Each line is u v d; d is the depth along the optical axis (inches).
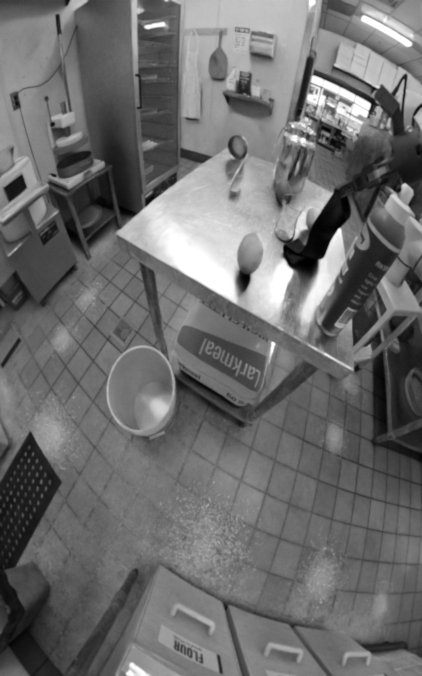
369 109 263.45
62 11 26.81
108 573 17.47
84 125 54.98
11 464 22.25
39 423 29.81
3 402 28.95
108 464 29.54
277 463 33.16
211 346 27.66
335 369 11.91
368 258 8.38
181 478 30.56
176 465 31.89
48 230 41.89
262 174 28.54
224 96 83.08
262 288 14.57
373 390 42.38
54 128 40.95
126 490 27.48
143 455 32.01
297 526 25.33
